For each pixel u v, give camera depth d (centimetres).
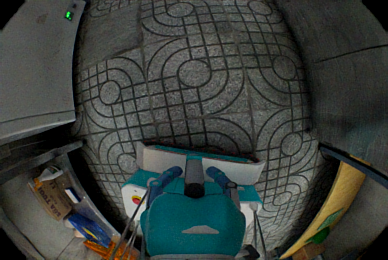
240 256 7.7
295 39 39.0
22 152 39.5
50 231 32.7
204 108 52.1
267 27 40.7
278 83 47.1
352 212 32.9
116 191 66.7
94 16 42.3
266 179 57.4
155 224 6.1
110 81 52.0
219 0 38.6
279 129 51.5
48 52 27.0
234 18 41.3
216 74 48.6
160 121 54.6
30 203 30.6
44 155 31.9
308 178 56.0
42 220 32.5
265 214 63.6
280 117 50.3
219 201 7.6
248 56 45.7
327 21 14.0
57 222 45.8
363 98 14.8
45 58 26.6
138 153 47.3
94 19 43.0
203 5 40.3
